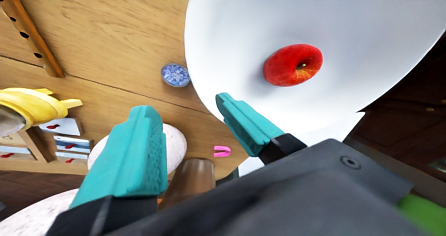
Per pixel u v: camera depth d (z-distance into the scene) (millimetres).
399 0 121
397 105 893
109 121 226
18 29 124
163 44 159
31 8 125
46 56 144
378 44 153
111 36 147
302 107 225
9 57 149
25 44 142
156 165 55
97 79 176
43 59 144
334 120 190
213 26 121
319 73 198
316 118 206
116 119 225
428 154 700
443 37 884
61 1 124
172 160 171
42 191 1566
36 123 151
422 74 857
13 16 118
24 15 122
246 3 123
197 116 244
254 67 186
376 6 131
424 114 776
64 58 155
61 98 188
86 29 140
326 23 152
